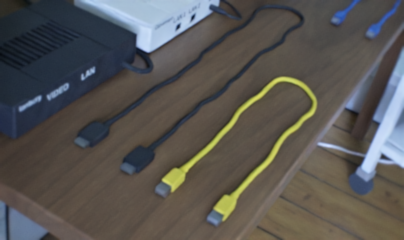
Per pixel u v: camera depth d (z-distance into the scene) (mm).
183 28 833
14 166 572
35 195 546
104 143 620
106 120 652
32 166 576
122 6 775
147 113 674
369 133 1957
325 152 1835
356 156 1845
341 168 1785
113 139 628
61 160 589
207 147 634
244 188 594
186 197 576
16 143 598
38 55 654
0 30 679
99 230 526
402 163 1549
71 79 639
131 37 716
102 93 691
